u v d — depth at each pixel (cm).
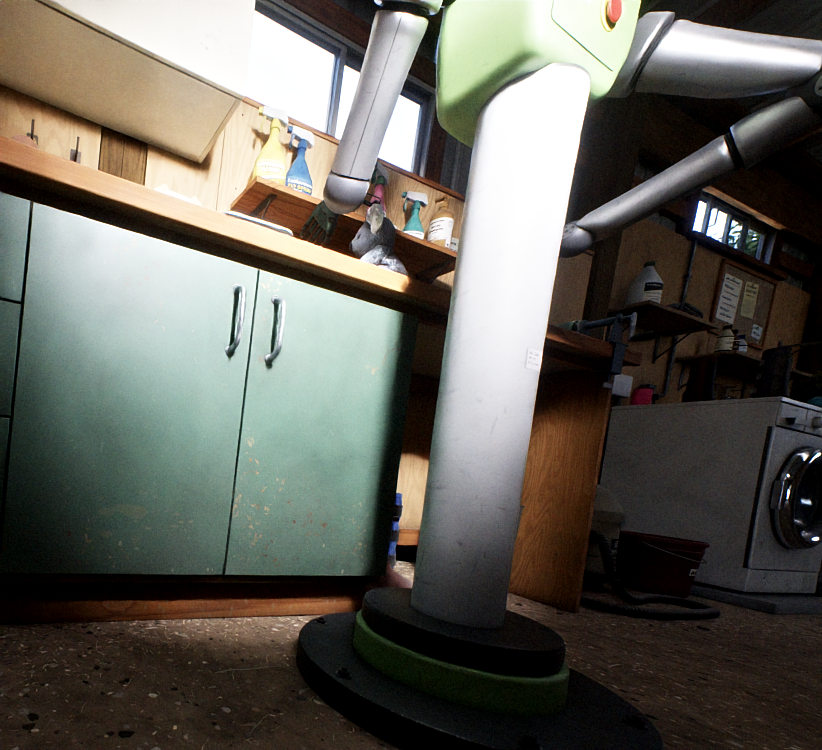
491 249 76.2
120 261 86.1
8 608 90.3
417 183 185.7
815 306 333.2
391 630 77.1
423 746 62.2
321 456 106.8
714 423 214.8
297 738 63.6
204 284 92.6
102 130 139.5
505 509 76.1
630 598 173.9
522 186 74.2
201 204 152.7
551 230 74.3
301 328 102.0
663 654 121.4
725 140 85.6
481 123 80.6
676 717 86.0
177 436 93.2
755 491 202.4
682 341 285.8
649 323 261.7
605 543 178.0
